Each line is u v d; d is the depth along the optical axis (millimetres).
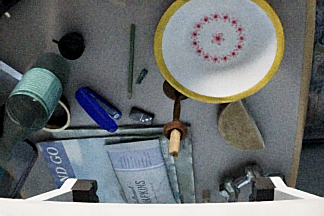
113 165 816
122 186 852
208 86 665
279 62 608
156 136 767
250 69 646
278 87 692
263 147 739
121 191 878
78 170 849
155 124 765
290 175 822
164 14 579
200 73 668
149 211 123
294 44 638
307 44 637
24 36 672
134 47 669
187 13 601
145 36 655
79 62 696
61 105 757
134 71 698
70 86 728
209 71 671
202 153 800
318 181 992
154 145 779
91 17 642
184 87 655
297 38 631
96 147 803
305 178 1010
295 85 686
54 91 619
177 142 567
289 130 747
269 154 788
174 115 629
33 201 132
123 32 654
